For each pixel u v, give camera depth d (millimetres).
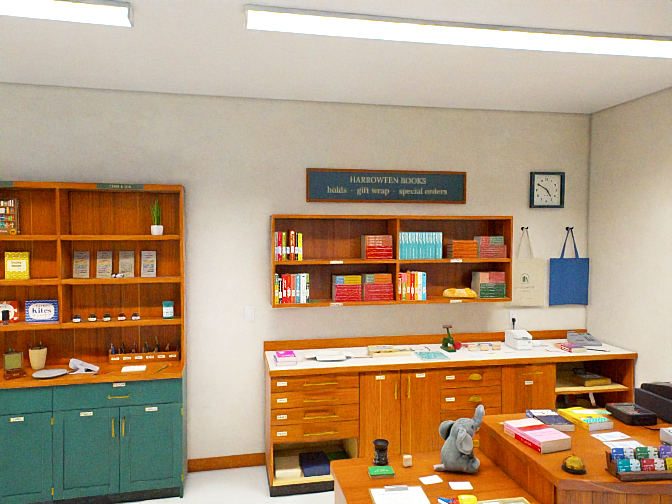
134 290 3754
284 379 3459
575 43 2632
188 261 3846
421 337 4215
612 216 4208
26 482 3331
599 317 4362
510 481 2208
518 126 4326
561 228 4445
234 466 3972
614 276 4191
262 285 3962
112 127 3705
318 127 3995
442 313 4264
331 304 3816
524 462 2143
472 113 4241
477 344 4233
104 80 3476
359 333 4131
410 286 3965
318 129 3996
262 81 3465
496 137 4291
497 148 4297
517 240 4369
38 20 2519
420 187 4172
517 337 4024
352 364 3579
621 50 2724
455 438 2296
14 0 2219
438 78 3400
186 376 3810
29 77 3437
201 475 3862
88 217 3673
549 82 3514
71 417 3359
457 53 2934
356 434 3575
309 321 4046
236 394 3958
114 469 3425
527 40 2580
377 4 2307
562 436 2169
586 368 4479
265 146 3921
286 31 2611
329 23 2383
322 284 4044
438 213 4220
